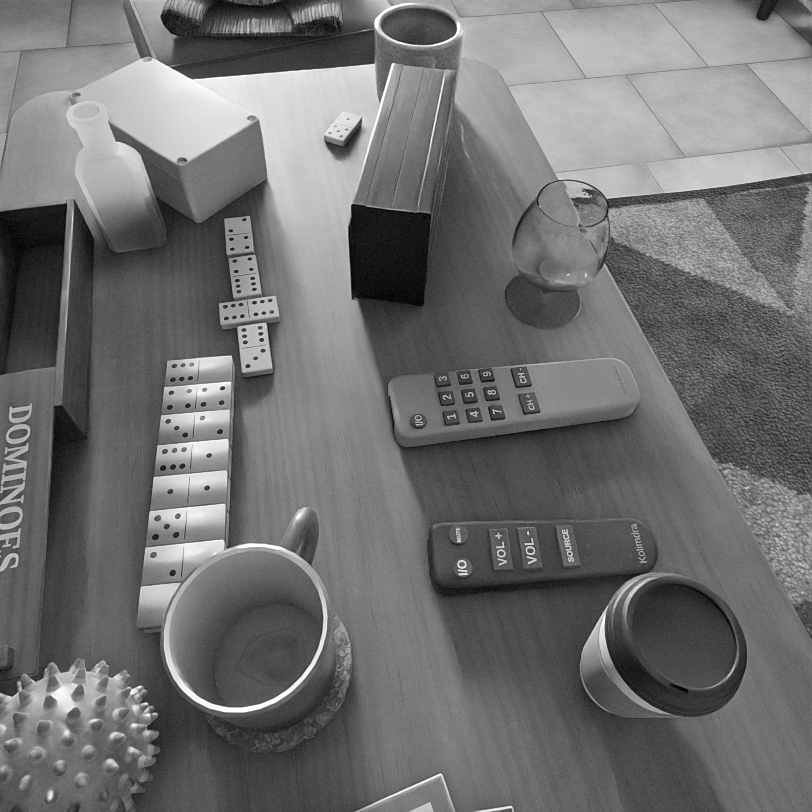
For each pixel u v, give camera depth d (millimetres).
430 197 469
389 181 478
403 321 533
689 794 352
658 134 1418
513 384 477
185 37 972
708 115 1467
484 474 456
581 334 532
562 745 363
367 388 494
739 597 414
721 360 1061
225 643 376
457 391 471
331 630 307
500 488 451
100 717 299
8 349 495
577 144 1386
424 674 381
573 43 1623
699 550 431
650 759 360
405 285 524
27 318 513
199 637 341
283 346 513
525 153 666
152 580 386
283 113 689
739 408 1009
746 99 1510
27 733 284
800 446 974
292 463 455
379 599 404
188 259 563
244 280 541
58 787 278
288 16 996
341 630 388
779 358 1067
